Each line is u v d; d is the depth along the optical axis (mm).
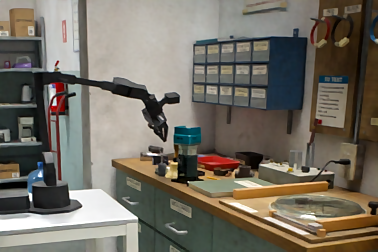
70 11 4900
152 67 2503
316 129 1967
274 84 1985
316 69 1927
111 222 1725
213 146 2733
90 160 2538
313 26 1856
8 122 6489
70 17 4923
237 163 2246
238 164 2255
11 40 6005
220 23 2539
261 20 2236
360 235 1332
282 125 2193
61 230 1685
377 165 1746
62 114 5327
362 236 1335
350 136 1820
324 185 1776
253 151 2413
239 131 2501
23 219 1740
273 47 1940
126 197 2401
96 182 2570
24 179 6317
